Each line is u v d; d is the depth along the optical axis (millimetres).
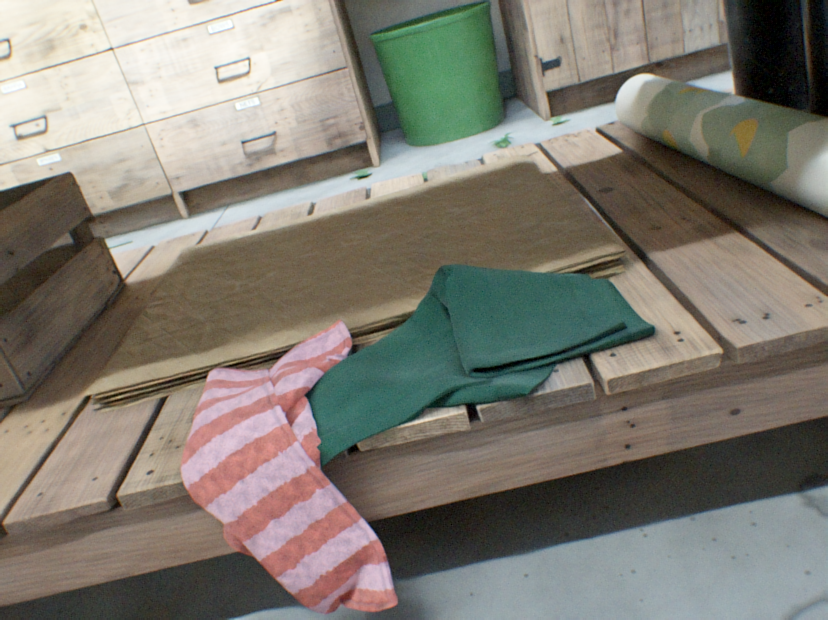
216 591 800
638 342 619
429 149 2491
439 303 727
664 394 606
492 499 817
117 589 846
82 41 2226
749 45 1043
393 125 2979
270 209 2313
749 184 872
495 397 588
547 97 2412
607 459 633
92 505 621
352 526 607
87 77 2271
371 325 750
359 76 2542
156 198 2466
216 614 768
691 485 757
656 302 674
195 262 1110
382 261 901
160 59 2257
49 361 908
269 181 2496
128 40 2229
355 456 621
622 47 2294
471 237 894
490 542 758
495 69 2502
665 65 2380
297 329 779
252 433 600
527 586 694
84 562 660
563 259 755
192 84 2292
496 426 613
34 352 882
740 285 660
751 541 673
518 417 610
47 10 2184
